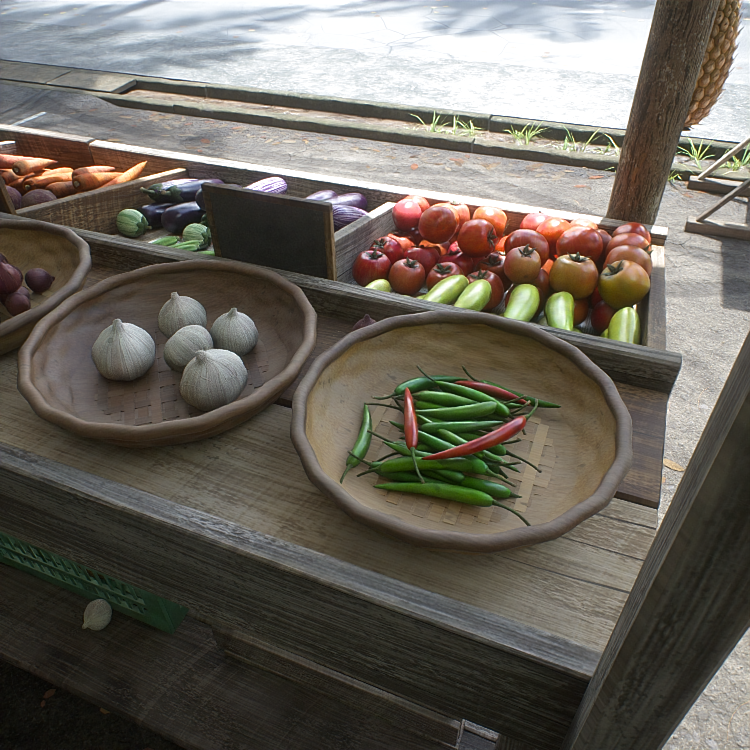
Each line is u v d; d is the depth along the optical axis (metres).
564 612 0.396
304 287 0.645
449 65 4.548
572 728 0.354
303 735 0.990
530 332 0.545
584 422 0.500
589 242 0.909
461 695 0.409
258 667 1.068
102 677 1.063
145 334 0.563
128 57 4.827
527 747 0.495
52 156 1.393
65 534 0.499
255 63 4.649
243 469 0.491
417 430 0.463
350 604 0.391
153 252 0.701
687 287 2.354
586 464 0.471
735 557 0.205
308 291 0.647
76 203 1.031
